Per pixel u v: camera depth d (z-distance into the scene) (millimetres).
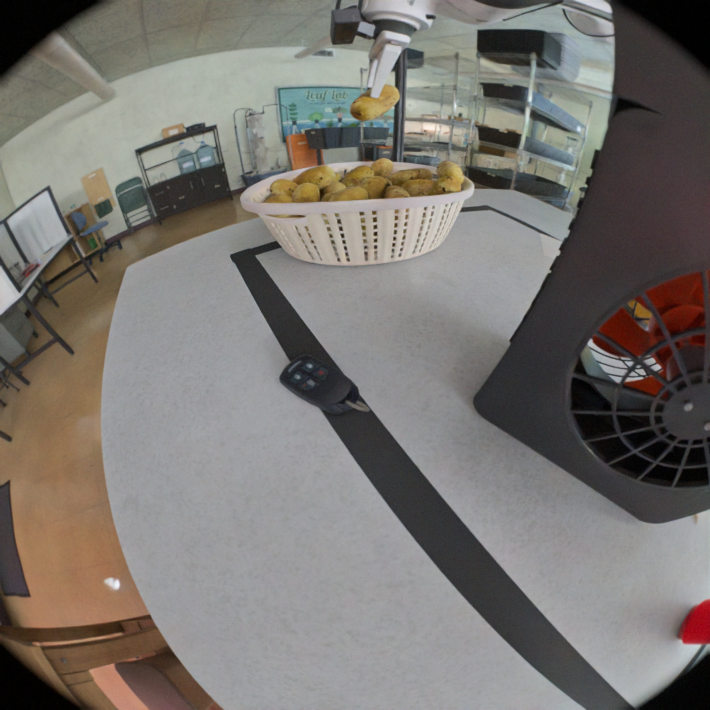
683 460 78
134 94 1297
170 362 249
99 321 1565
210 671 61
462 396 222
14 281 707
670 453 146
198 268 377
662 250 54
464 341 264
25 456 767
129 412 207
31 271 979
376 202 243
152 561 121
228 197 3563
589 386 210
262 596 118
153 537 135
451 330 274
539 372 140
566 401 136
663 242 51
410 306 299
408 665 80
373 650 91
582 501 150
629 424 178
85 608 328
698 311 87
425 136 3834
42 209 1069
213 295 323
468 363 245
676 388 75
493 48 608
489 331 274
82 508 692
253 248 407
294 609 113
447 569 132
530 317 124
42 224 1168
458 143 4703
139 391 224
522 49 492
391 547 145
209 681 53
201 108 2131
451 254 385
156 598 100
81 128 1182
